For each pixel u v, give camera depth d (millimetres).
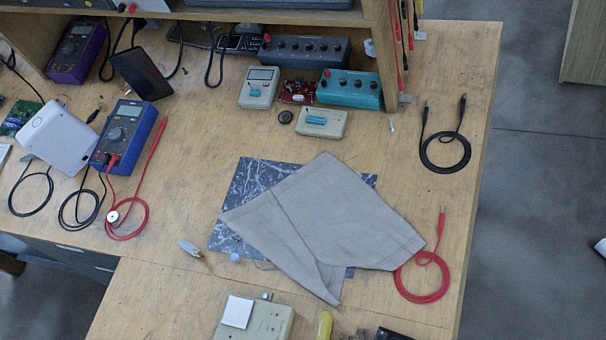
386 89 1090
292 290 1030
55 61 1440
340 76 1191
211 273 1089
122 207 1220
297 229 1080
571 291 1716
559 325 1680
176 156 1250
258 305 1006
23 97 1471
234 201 1153
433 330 936
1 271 2294
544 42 2165
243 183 1169
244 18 984
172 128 1293
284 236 1080
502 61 2172
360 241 1035
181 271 1108
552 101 2037
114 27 1514
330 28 1318
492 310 1747
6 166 1366
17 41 1367
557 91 2051
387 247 1014
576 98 2019
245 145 1217
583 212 1820
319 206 1095
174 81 1363
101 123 1356
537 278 1759
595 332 1647
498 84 2127
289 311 986
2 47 1595
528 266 1783
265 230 1090
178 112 1312
